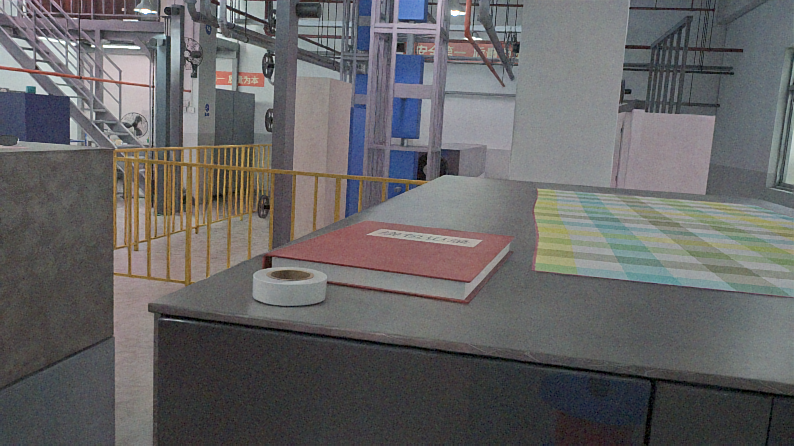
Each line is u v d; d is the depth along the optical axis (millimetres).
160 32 11694
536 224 1035
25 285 2006
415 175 6947
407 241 703
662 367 416
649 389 813
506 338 455
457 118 12709
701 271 734
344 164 7975
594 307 553
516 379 2065
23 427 2051
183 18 9743
